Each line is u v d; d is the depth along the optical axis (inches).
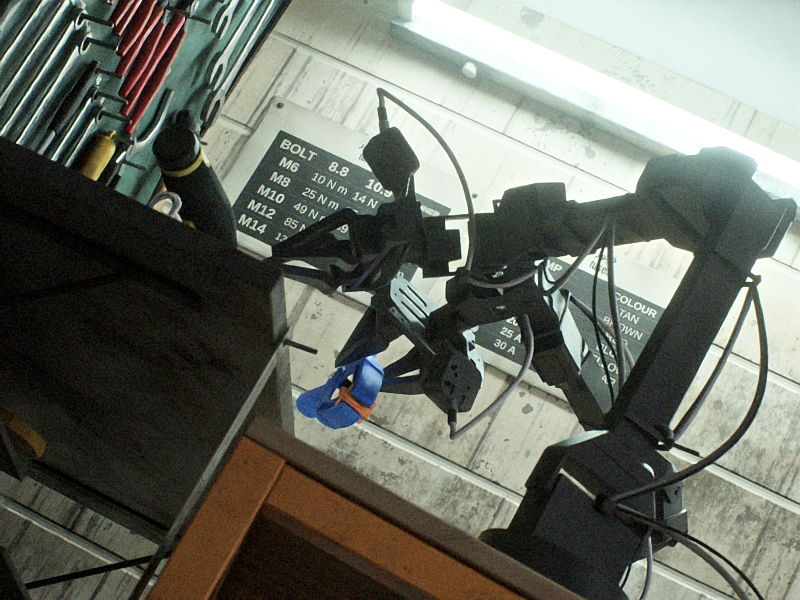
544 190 70.08
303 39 102.12
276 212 97.70
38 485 91.49
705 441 93.23
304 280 71.98
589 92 99.58
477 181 98.82
